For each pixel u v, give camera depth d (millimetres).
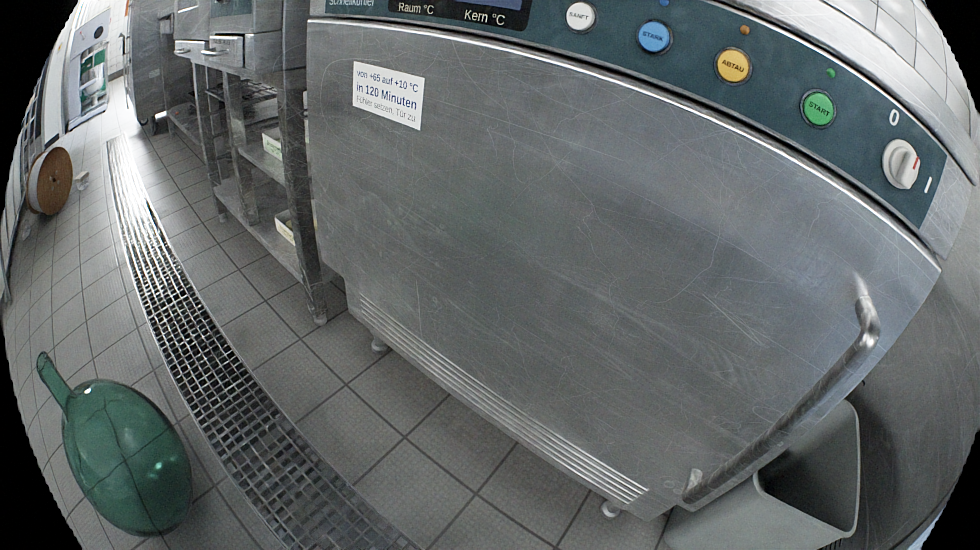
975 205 301
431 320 560
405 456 740
